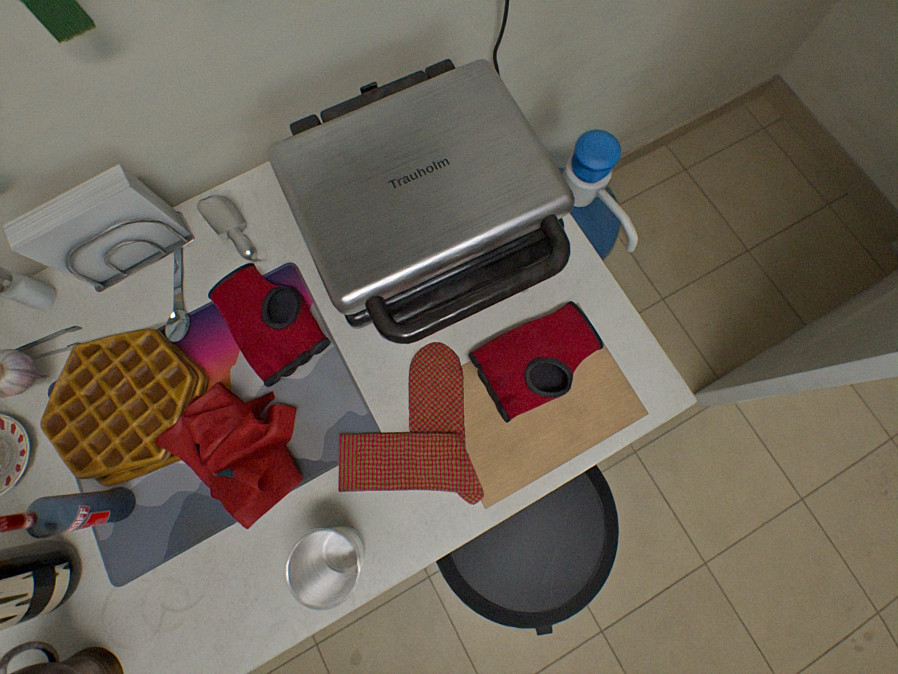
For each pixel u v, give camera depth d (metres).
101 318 0.616
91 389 0.561
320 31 0.568
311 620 0.524
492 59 0.767
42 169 0.541
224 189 0.662
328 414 0.580
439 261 0.508
